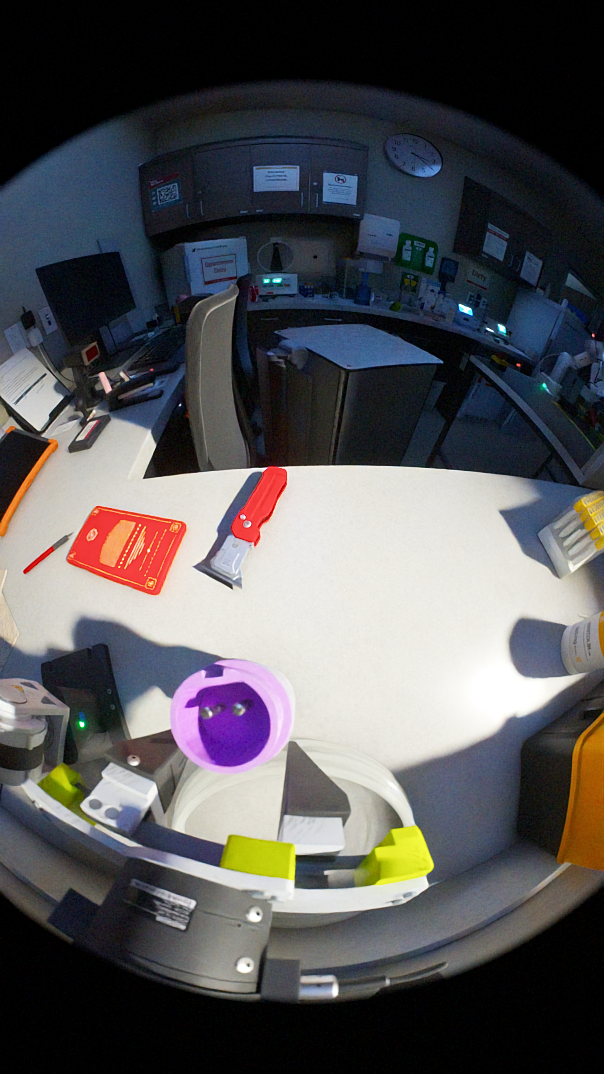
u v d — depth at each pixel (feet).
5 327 0.830
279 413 2.567
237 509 1.104
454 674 0.755
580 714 0.423
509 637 0.805
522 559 0.989
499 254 2.275
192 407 1.134
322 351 2.010
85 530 1.000
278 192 1.900
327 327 2.534
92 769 0.500
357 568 0.971
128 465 1.270
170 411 1.708
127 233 1.758
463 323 4.159
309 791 0.246
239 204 2.090
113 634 0.810
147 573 0.903
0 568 0.906
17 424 1.470
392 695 0.735
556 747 0.383
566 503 1.214
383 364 1.913
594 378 1.659
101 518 1.034
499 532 1.066
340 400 2.135
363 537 1.040
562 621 0.809
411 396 2.513
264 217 2.653
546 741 0.452
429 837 0.425
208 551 1.000
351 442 2.695
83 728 0.494
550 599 0.874
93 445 1.404
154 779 0.211
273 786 0.580
